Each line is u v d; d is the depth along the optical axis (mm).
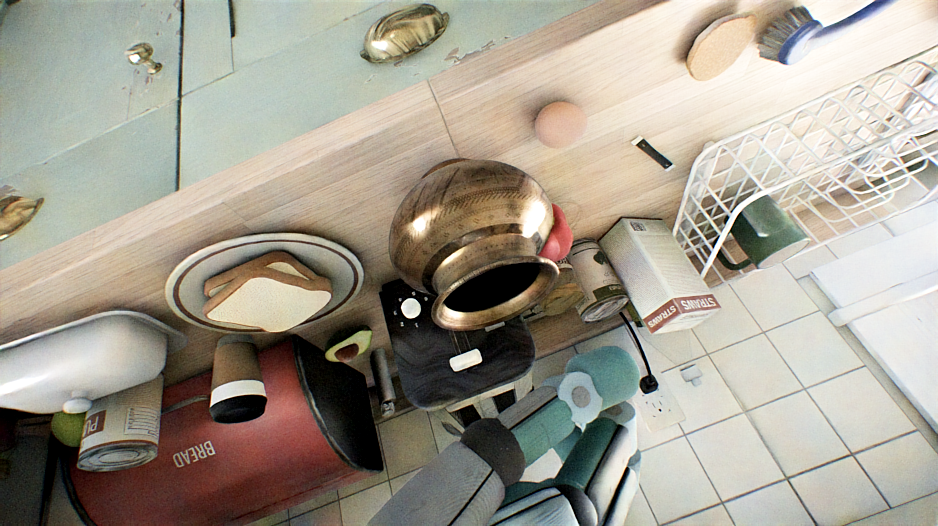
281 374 623
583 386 148
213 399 533
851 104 602
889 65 518
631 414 160
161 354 506
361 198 449
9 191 515
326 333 670
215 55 538
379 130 385
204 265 436
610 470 140
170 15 614
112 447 497
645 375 824
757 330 817
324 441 630
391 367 881
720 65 428
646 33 389
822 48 483
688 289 615
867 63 534
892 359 737
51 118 583
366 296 616
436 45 443
